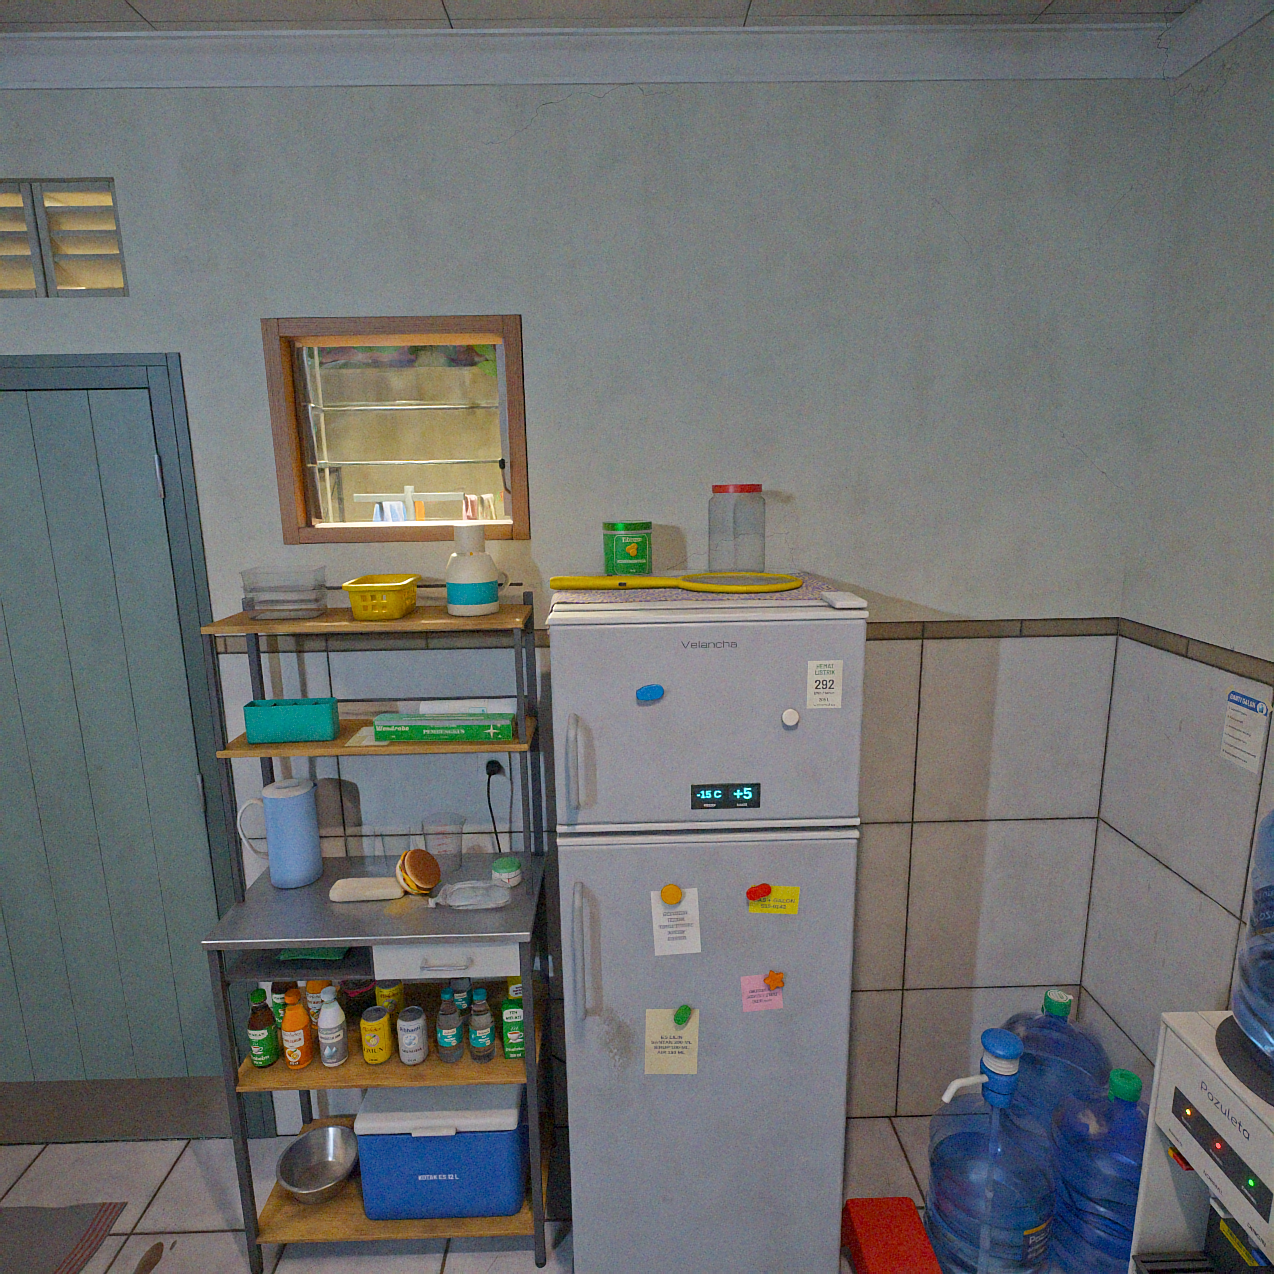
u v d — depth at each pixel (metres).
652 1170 1.593
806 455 1.953
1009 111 1.809
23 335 1.862
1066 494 1.984
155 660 2.013
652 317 1.882
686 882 1.469
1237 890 1.675
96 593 1.977
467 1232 1.894
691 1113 1.568
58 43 1.691
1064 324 1.904
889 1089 2.317
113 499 1.932
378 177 1.810
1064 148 1.827
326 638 2.021
